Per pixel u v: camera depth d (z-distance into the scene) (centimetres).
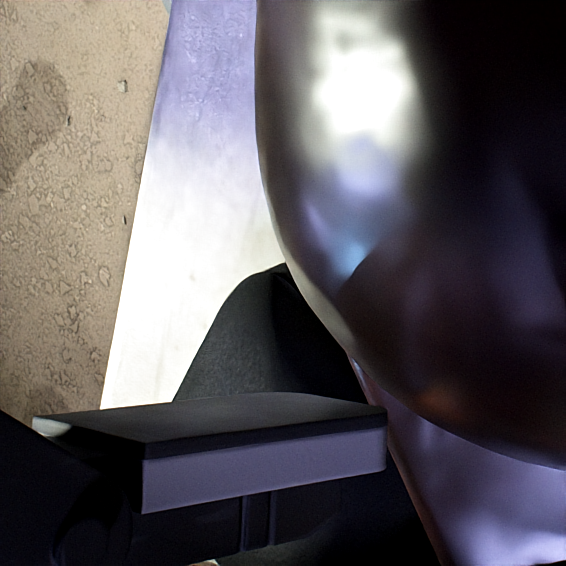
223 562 22.7
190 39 26.4
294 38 12.8
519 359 11.4
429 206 11.3
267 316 22.8
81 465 10.6
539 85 10.7
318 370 22.1
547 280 10.9
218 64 26.0
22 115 152.5
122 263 144.3
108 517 10.7
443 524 15.8
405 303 11.9
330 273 12.7
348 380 22.2
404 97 11.4
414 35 11.4
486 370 11.8
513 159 10.8
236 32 25.5
